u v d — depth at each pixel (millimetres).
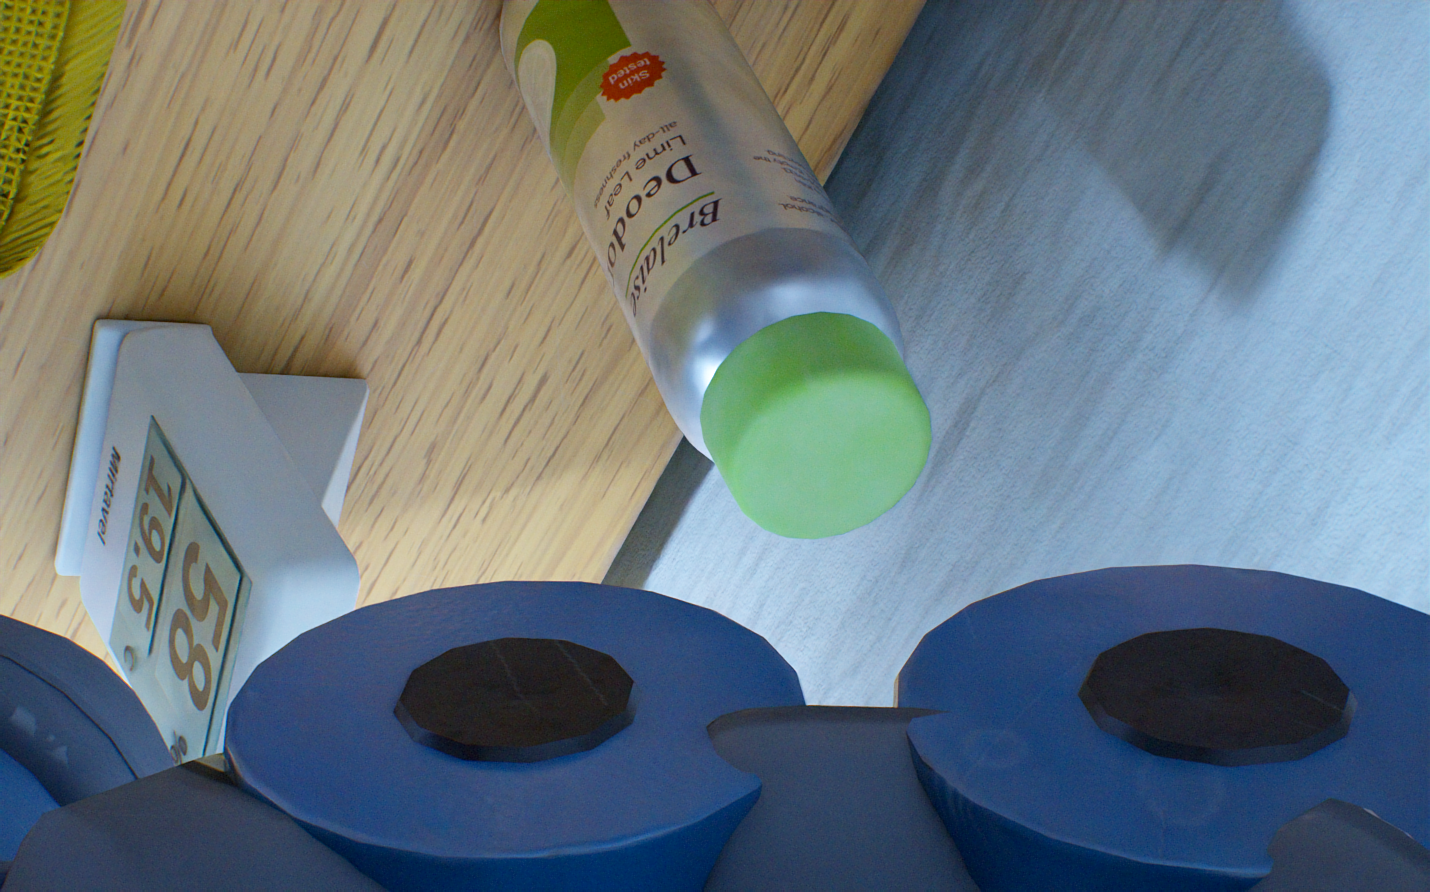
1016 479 616
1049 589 112
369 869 97
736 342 507
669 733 103
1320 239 547
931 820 99
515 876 96
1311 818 95
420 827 98
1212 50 587
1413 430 515
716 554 719
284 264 641
